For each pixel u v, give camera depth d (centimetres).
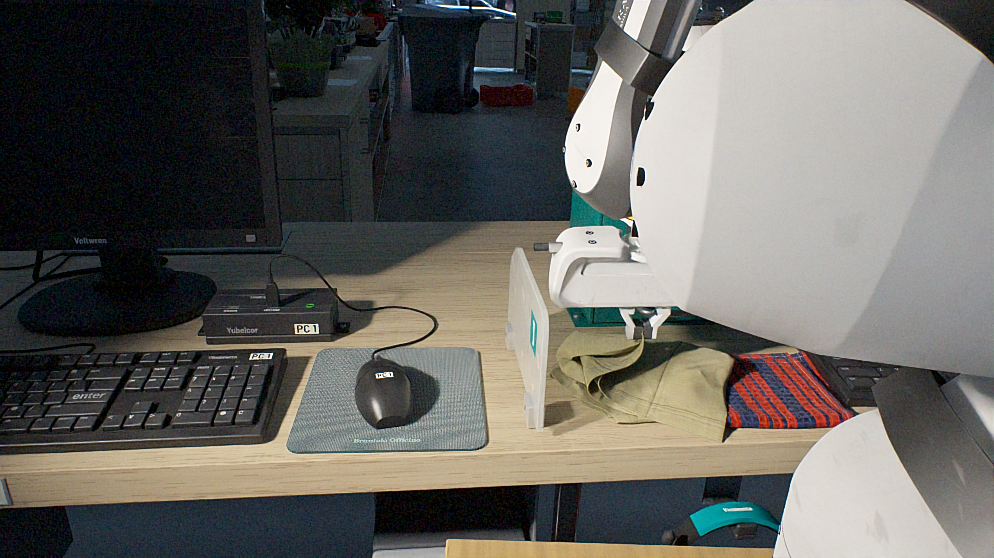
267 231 85.2
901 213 16.6
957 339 18.1
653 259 21.6
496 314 92.5
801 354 82.4
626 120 47.1
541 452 65.3
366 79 314.2
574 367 75.5
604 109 48.4
